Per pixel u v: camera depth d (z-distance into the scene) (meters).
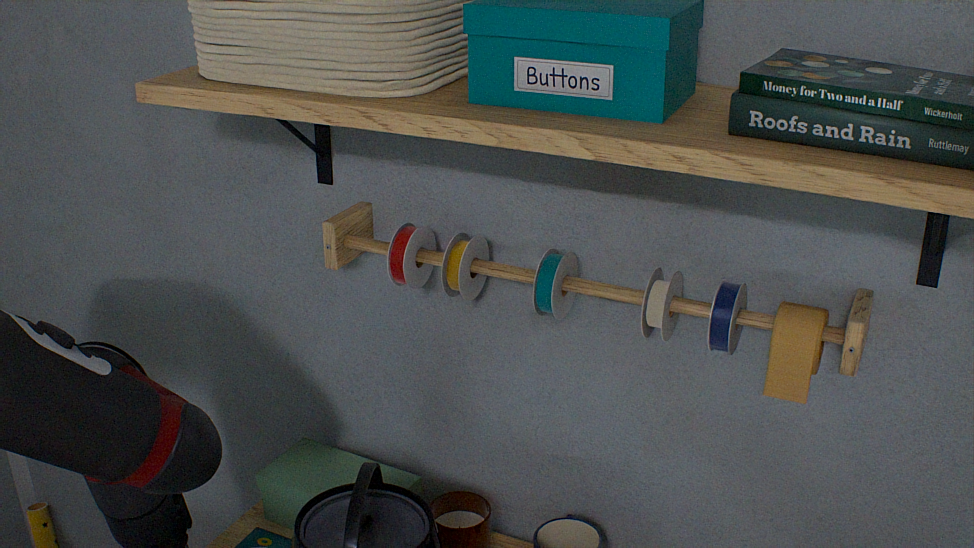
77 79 1.393
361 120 0.892
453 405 1.277
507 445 1.260
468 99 0.892
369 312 1.286
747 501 1.127
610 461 1.195
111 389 0.716
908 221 0.931
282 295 1.348
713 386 1.095
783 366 0.940
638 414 1.154
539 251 1.137
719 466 1.128
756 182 0.745
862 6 0.881
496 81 0.875
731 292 0.968
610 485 1.208
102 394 0.704
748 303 1.041
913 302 0.956
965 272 0.921
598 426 1.185
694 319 1.077
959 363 0.954
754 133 0.784
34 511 1.796
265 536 1.285
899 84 0.753
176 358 1.502
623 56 0.819
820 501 1.082
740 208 1.009
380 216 1.224
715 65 0.968
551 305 1.040
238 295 1.388
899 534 1.050
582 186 1.084
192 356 1.483
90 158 1.437
